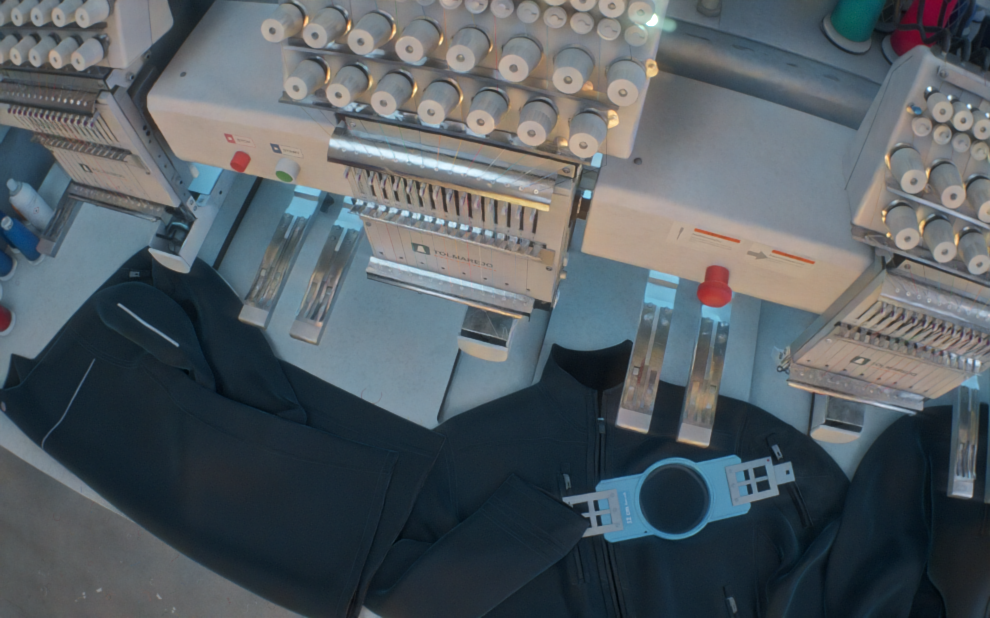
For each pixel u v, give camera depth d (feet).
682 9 1.900
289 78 1.484
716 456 3.066
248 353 3.202
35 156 3.722
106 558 5.166
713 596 2.761
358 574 2.749
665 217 1.780
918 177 1.251
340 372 3.275
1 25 1.533
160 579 5.136
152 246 2.729
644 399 2.363
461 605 2.662
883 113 1.378
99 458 2.949
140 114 1.986
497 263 2.083
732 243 1.791
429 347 3.343
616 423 2.337
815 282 1.838
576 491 3.028
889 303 1.558
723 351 2.435
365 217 2.028
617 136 1.510
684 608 2.746
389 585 2.773
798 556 2.842
